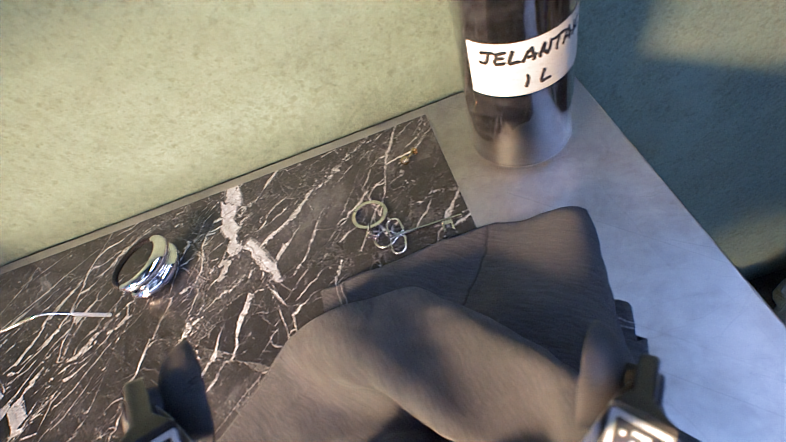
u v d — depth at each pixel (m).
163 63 0.362
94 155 0.407
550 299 0.275
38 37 0.328
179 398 0.159
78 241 0.460
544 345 0.265
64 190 0.427
